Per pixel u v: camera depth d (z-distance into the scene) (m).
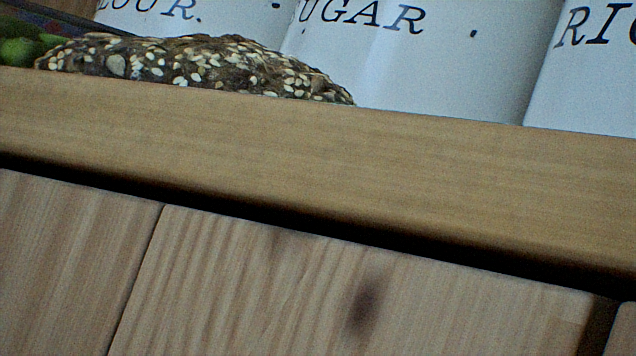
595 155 0.249
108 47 0.436
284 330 0.302
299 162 0.298
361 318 0.289
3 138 0.375
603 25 0.515
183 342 0.321
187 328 0.322
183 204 0.459
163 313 0.329
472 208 0.263
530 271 0.329
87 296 0.349
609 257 0.241
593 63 0.513
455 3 0.593
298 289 0.303
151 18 0.703
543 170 0.256
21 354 0.359
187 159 0.322
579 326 0.255
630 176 0.243
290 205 0.299
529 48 0.605
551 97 0.527
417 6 0.594
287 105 0.306
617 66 0.504
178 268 0.330
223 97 0.321
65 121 0.358
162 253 0.336
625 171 0.244
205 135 0.321
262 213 0.374
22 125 0.371
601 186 0.246
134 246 0.344
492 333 0.266
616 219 0.242
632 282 0.269
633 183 0.242
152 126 0.334
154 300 0.332
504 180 0.261
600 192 0.246
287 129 0.303
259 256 0.314
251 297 0.312
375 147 0.285
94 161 0.346
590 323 0.256
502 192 0.260
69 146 0.354
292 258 0.307
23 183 0.383
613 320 0.262
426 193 0.272
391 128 0.283
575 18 0.533
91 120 0.351
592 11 0.524
